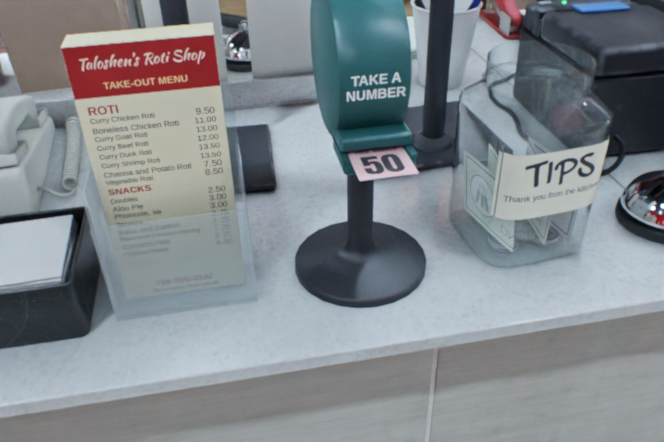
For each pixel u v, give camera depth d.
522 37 0.787
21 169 0.605
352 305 0.517
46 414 0.546
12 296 0.462
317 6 0.456
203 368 0.468
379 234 0.579
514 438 0.702
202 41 0.424
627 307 0.514
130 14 2.526
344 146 0.439
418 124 0.765
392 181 0.679
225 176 0.482
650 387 0.698
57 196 0.670
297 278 0.551
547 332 0.613
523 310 0.511
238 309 0.520
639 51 0.637
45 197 0.669
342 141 0.437
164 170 0.470
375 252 0.549
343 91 0.421
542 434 0.708
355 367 0.588
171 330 0.501
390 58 0.417
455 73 0.860
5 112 0.643
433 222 0.615
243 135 0.752
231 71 0.949
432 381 0.622
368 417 0.632
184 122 0.453
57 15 0.854
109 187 0.469
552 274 0.547
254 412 0.595
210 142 0.465
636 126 0.687
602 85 0.650
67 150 0.721
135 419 0.570
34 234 0.522
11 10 0.839
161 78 0.432
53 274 0.478
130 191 0.474
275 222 0.621
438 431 0.667
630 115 0.678
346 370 0.587
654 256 0.564
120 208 0.480
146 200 0.480
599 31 0.670
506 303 0.519
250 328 0.501
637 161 0.703
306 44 0.809
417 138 0.720
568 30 0.685
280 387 0.583
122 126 0.445
